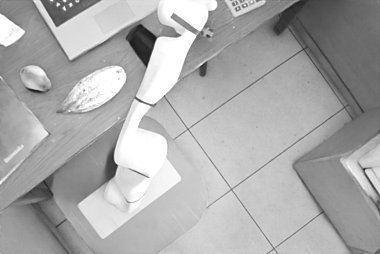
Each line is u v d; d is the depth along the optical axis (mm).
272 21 2207
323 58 2177
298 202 2273
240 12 1428
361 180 1472
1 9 1358
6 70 1374
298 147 2257
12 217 1710
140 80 1421
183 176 1911
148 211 1904
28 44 1376
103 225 1878
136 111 1140
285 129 2245
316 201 2282
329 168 1719
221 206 2235
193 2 1079
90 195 1866
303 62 2235
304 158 2073
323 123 2263
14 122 1362
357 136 1673
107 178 1879
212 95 2199
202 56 1437
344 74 2122
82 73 1401
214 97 2201
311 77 2243
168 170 1893
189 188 1916
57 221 2157
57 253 1955
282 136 2245
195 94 2190
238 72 2205
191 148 2204
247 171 2238
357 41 1832
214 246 2242
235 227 2248
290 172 2260
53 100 1396
